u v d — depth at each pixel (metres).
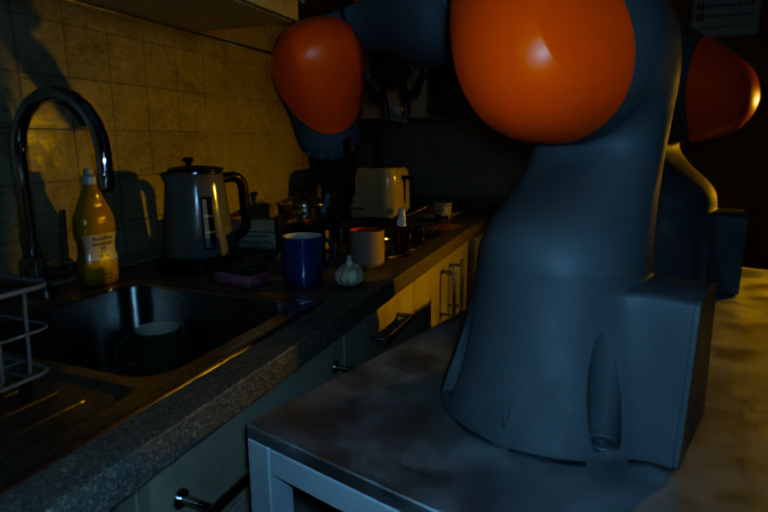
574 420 0.471
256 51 1.601
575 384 0.474
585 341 0.475
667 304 0.455
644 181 0.498
